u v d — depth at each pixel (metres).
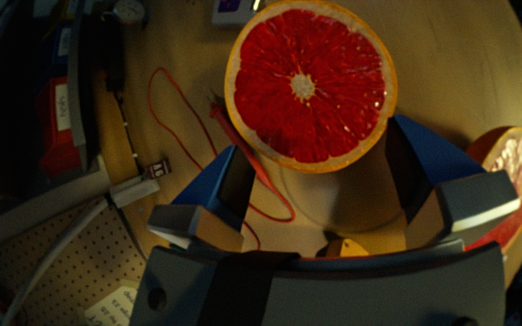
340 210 0.158
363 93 0.078
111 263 0.269
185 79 0.209
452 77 0.066
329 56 0.076
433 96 0.083
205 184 0.064
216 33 0.162
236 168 0.071
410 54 0.082
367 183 0.137
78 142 0.161
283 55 0.086
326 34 0.071
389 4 0.071
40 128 0.182
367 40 0.063
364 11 0.086
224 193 0.062
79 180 0.270
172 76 0.221
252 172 0.083
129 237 0.325
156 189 0.339
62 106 0.145
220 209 0.061
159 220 0.056
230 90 0.111
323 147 0.102
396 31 0.080
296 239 0.198
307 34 0.075
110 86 0.306
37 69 0.147
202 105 0.207
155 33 0.215
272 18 0.077
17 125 0.123
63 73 0.150
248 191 0.077
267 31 0.082
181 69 0.208
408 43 0.079
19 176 0.129
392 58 0.092
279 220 0.198
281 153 0.117
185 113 0.229
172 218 0.054
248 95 0.107
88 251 0.235
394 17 0.075
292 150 0.112
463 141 0.075
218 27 0.158
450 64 0.063
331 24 0.067
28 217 0.140
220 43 0.165
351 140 0.093
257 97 0.106
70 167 0.232
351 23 0.062
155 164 0.266
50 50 0.129
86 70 0.290
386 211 0.133
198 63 0.189
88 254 0.232
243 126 0.120
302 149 0.109
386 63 0.064
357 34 0.064
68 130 0.155
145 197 0.378
